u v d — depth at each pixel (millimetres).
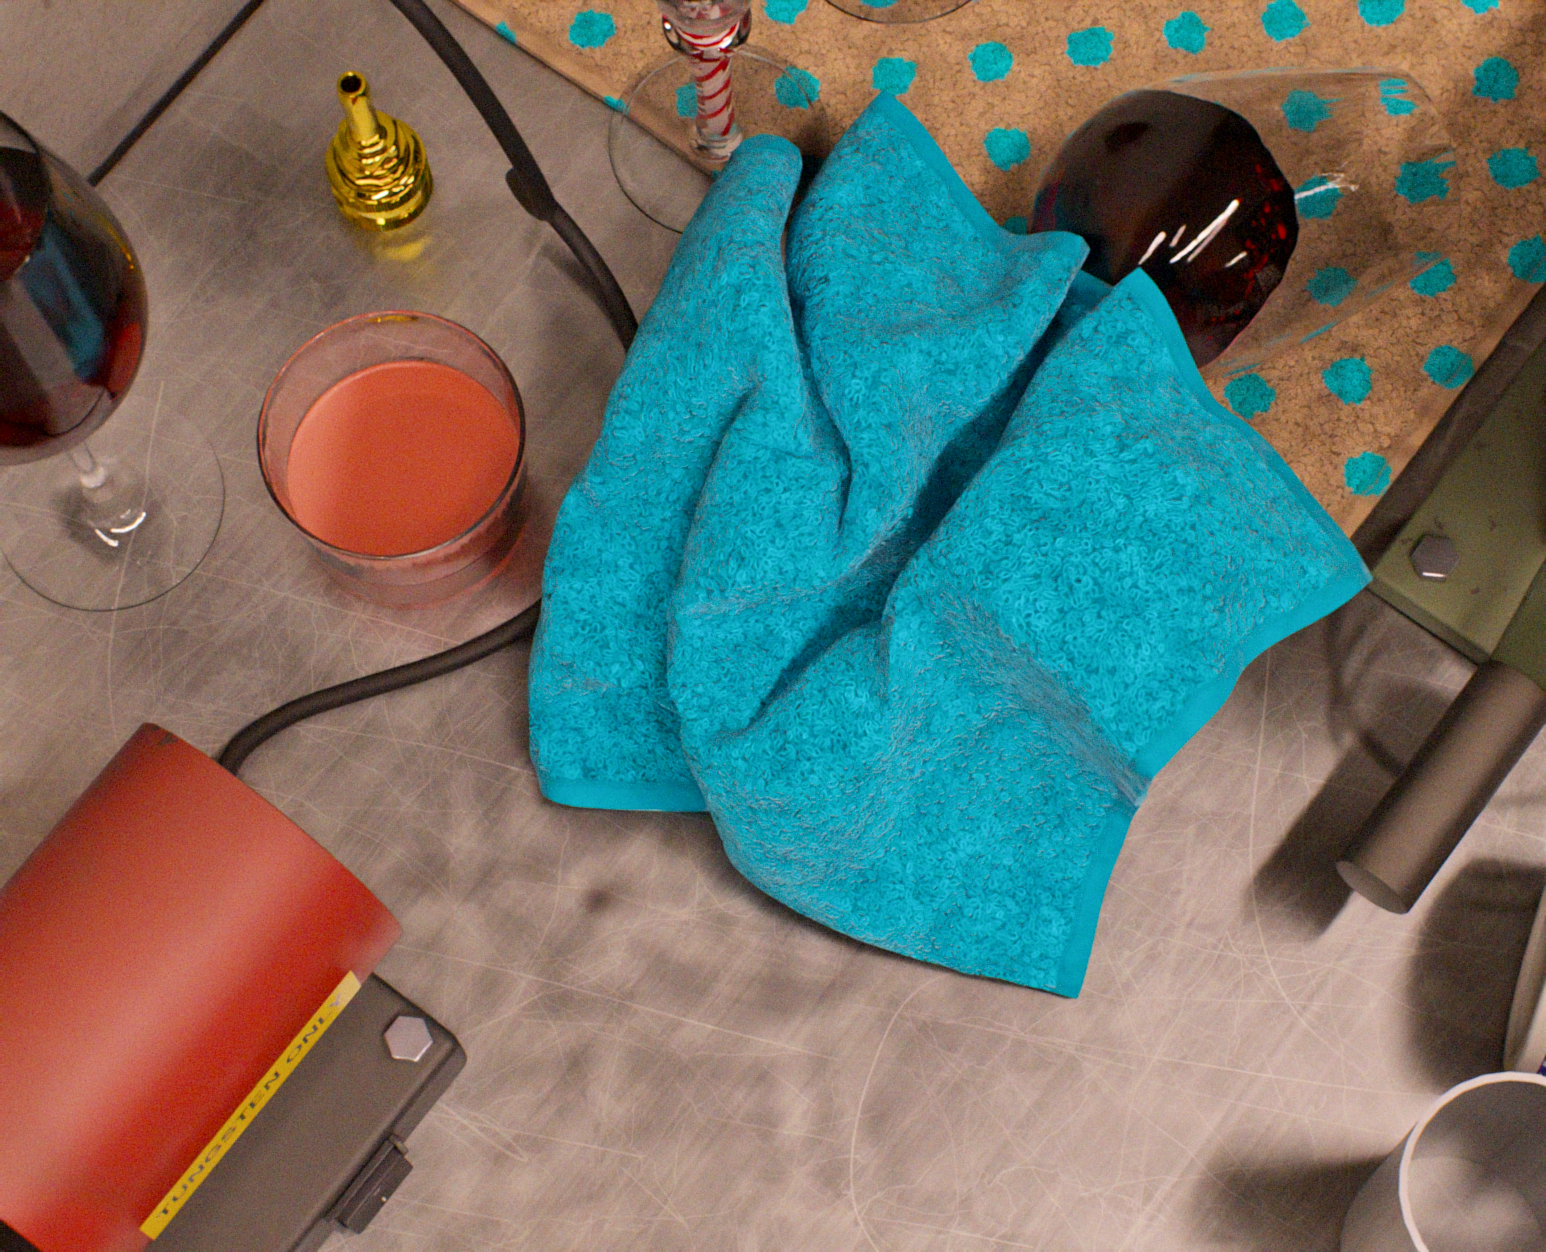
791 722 969
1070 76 1120
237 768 1044
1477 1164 1006
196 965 903
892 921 1010
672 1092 1018
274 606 1070
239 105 1128
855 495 973
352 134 1071
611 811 1046
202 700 1061
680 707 986
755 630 1000
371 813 1048
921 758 983
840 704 967
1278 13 1127
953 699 974
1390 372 1084
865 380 978
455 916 1037
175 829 910
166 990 900
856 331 989
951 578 943
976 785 992
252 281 1107
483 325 1100
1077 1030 1022
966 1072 1018
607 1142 1013
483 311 1102
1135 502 942
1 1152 884
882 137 1038
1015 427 961
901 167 1034
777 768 971
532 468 1084
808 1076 1019
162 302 1105
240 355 1099
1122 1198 1005
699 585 984
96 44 1107
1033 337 999
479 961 1032
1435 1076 1015
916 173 1036
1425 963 1026
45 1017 893
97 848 914
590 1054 1022
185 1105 907
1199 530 941
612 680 1018
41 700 1062
